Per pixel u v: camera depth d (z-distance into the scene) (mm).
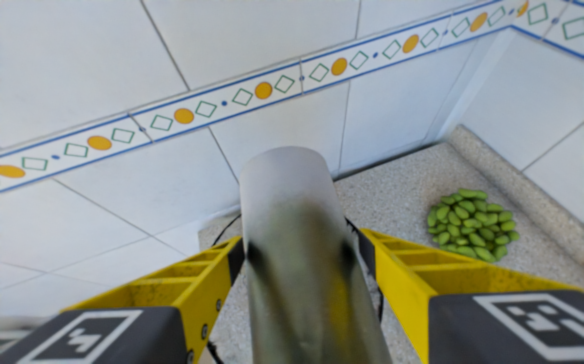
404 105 380
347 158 449
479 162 418
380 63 297
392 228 389
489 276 74
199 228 475
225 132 305
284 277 108
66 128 236
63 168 269
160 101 246
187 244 512
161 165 314
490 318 51
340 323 97
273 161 144
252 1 203
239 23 213
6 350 55
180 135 288
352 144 418
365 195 430
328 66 276
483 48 337
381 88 334
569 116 293
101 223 367
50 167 263
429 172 440
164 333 58
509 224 329
